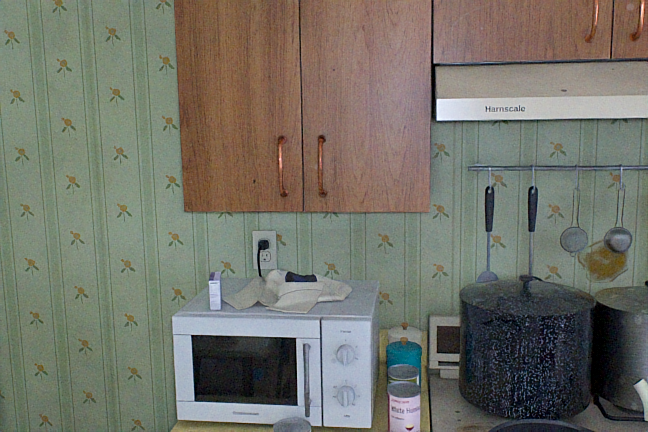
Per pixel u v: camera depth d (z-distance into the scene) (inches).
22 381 84.13
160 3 74.35
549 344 59.21
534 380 59.78
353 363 59.37
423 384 70.93
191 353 61.27
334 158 62.13
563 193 71.95
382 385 70.86
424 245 74.80
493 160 72.35
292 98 61.75
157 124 76.59
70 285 81.19
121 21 75.24
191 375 61.59
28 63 77.43
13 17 76.80
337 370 59.67
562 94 53.74
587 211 71.92
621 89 53.70
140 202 78.34
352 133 61.55
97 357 82.25
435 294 75.51
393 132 61.05
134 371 81.90
